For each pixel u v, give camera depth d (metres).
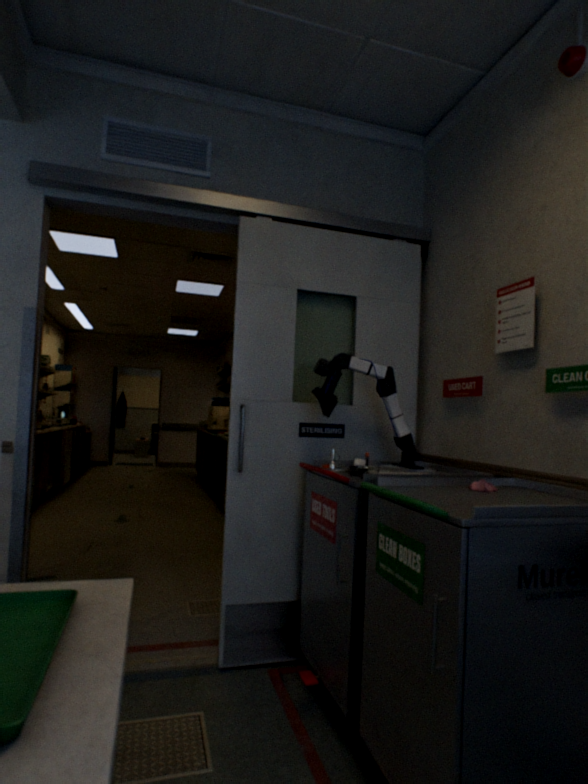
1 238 2.124
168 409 10.663
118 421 13.302
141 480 8.429
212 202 2.305
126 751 1.702
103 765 0.383
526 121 1.976
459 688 1.135
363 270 2.534
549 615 1.206
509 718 1.168
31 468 2.222
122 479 8.437
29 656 0.539
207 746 1.746
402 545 1.419
